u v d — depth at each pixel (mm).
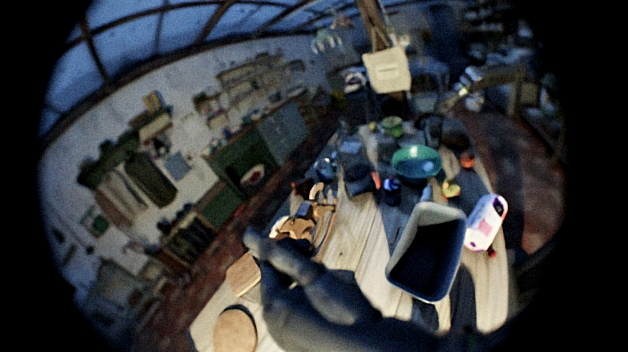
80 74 421
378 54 847
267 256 80
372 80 998
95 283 568
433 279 230
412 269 299
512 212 553
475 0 1083
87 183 787
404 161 587
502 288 121
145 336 685
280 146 2655
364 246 424
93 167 832
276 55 2965
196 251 1681
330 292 56
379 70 916
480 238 206
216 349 249
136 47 843
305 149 2925
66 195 561
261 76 2907
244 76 2604
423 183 452
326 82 4903
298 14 2368
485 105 1449
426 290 236
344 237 478
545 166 447
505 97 1057
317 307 53
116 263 964
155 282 1209
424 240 339
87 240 715
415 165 560
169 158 1685
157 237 1521
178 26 1046
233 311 362
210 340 283
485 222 211
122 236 1129
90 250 686
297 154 2896
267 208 1991
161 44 1139
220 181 2216
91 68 505
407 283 278
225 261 1490
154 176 1444
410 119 2232
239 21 1752
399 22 2825
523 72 160
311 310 52
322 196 679
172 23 930
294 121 2923
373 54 864
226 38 2156
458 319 146
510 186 674
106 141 937
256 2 1340
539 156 539
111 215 1026
